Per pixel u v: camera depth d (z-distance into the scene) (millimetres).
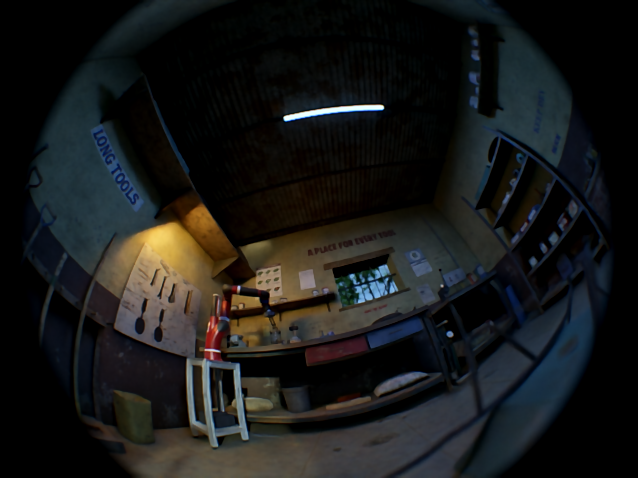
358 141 1962
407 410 805
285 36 837
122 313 592
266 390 1456
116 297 590
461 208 2238
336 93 1448
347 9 581
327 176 2338
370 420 861
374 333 1262
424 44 827
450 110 1562
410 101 1522
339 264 2479
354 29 809
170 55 565
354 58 1105
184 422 579
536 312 720
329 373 1546
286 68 1147
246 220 2668
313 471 289
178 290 1292
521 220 1081
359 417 1001
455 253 2216
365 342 1227
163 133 868
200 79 971
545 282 702
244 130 1572
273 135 1735
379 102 1554
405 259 2343
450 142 1981
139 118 658
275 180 2230
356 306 2031
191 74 860
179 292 1298
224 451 386
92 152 353
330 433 762
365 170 2346
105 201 573
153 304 929
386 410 981
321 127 1762
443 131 1860
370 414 1004
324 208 2791
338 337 1268
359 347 1208
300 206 2677
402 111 1654
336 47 1002
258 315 2127
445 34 591
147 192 1057
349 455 407
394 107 1577
